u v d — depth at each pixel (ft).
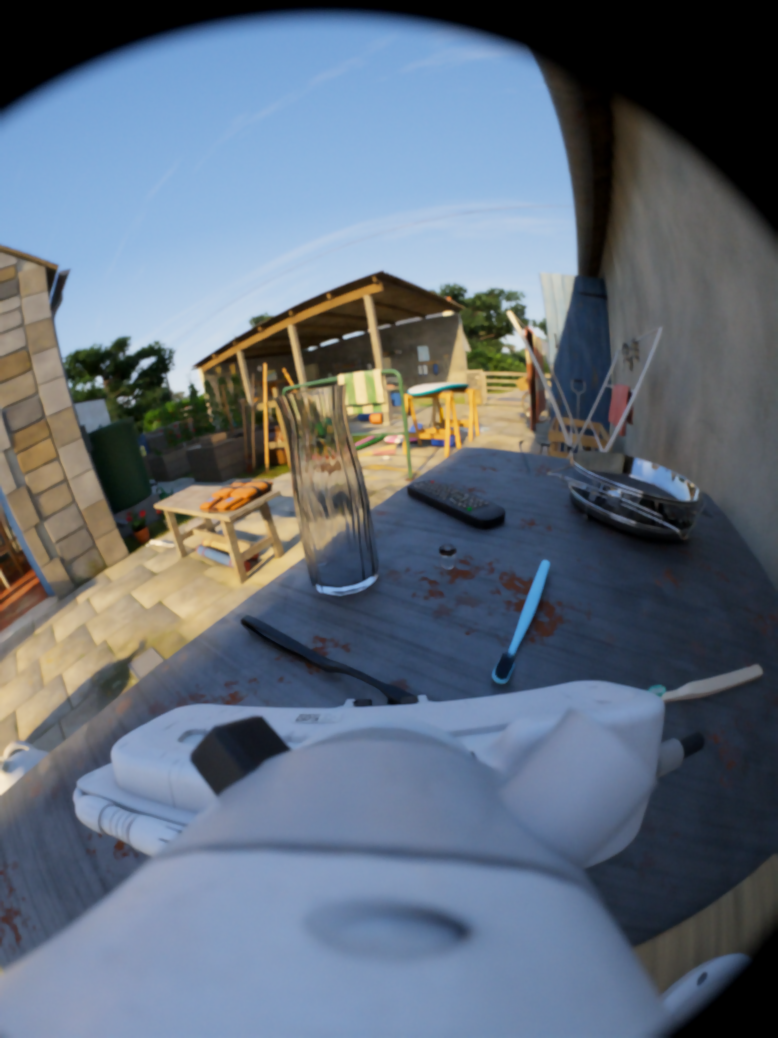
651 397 2.801
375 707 0.430
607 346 5.461
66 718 3.918
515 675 0.713
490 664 0.762
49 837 0.460
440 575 1.121
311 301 17.745
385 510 1.678
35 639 6.056
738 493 0.930
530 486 1.686
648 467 1.249
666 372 2.017
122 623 5.949
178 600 6.287
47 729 3.734
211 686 0.873
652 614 0.713
